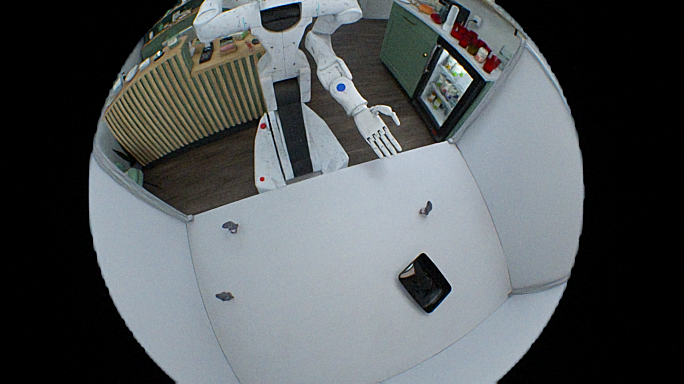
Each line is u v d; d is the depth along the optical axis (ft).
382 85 6.675
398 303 2.002
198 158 5.278
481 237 2.307
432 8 4.010
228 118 5.033
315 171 4.046
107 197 0.785
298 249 2.137
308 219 2.252
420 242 2.245
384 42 6.135
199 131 4.875
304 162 3.781
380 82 6.724
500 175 2.104
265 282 1.990
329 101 6.215
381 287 2.055
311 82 6.480
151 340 0.685
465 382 0.929
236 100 4.557
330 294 2.002
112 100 2.065
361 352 1.791
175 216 1.861
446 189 2.496
